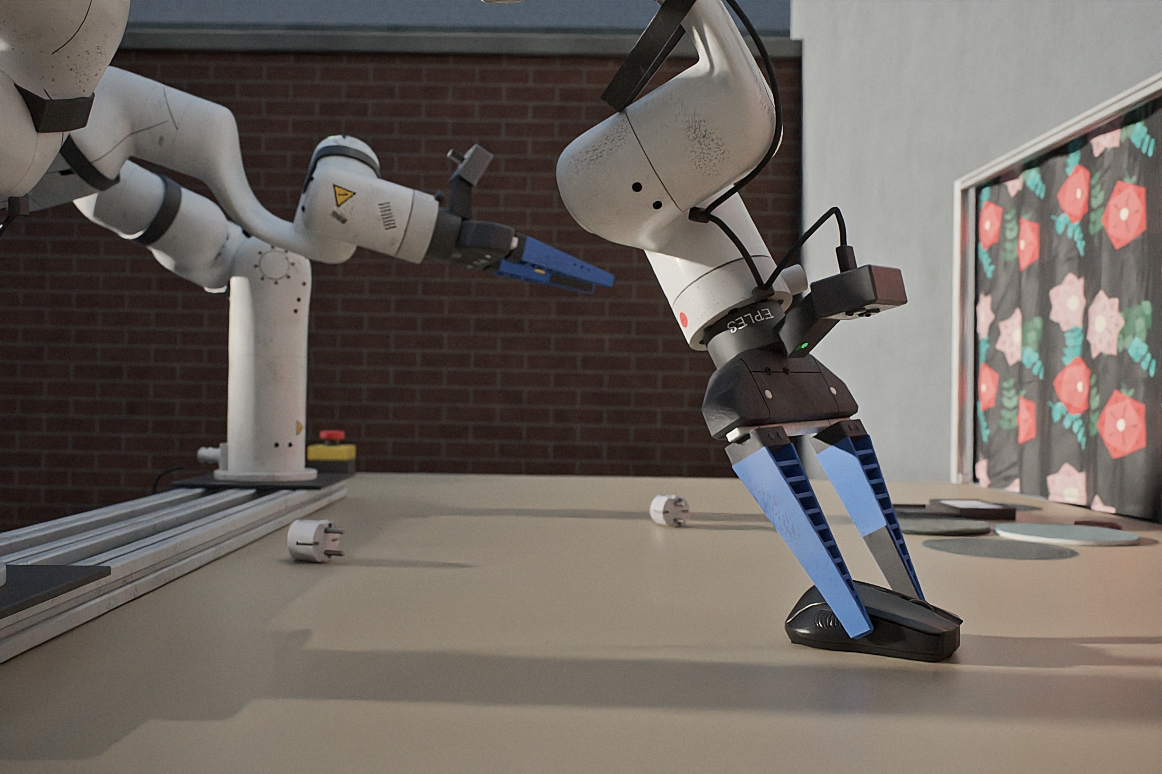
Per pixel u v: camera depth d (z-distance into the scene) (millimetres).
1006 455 1766
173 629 632
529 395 4293
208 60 4332
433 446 4295
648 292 4292
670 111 610
